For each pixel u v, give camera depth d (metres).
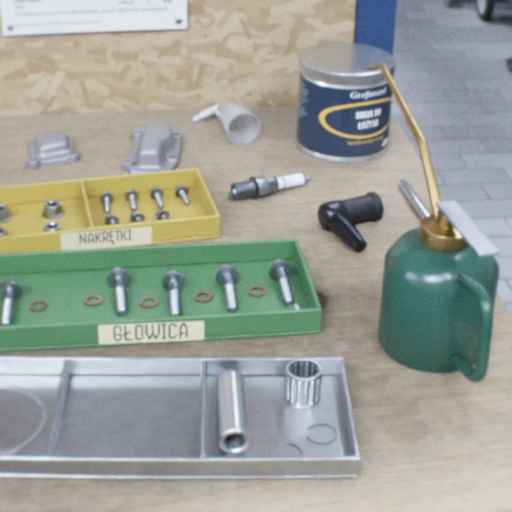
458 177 2.951
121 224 0.820
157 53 1.051
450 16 4.280
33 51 1.035
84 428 0.633
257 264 0.804
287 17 1.048
